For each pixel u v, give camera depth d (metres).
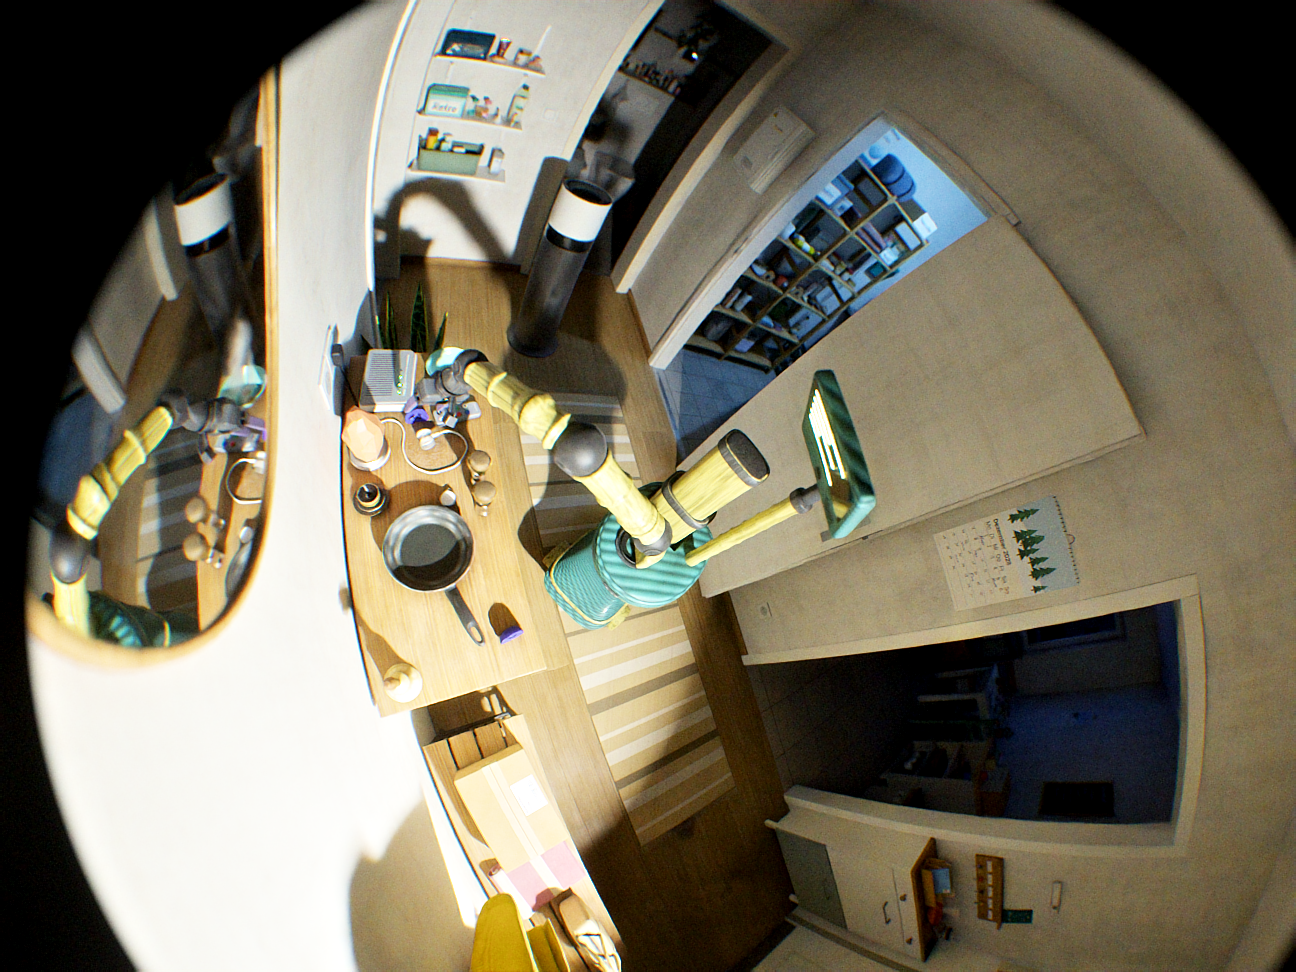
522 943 0.420
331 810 0.275
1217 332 0.302
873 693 2.976
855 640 1.545
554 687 1.517
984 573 1.071
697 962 1.520
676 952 1.478
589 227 1.126
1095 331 0.602
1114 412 0.567
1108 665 2.667
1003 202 0.614
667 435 2.223
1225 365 0.320
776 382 1.481
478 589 0.744
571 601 1.391
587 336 2.012
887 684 3.151
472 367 0.541
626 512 0.766
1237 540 0.417
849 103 0.758
